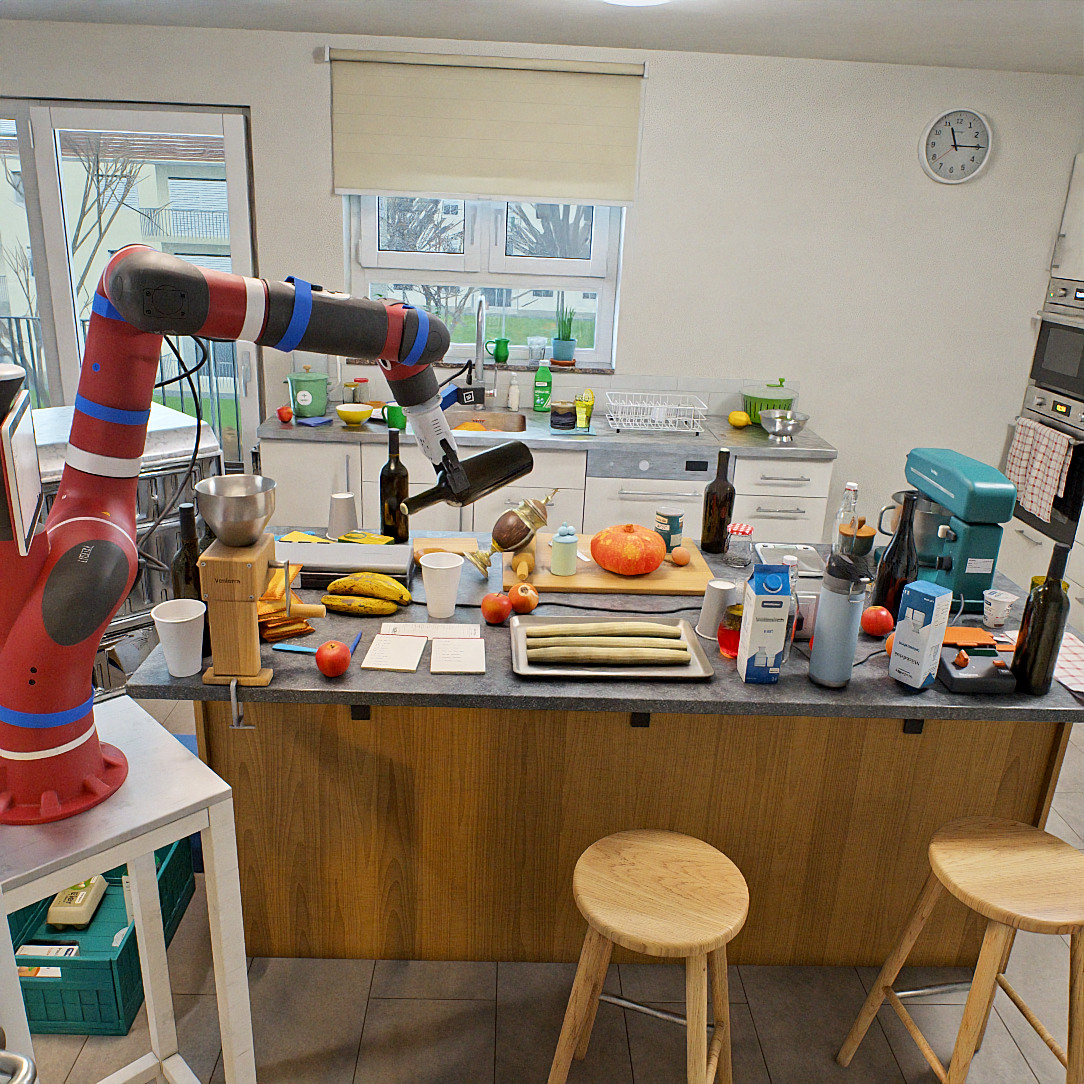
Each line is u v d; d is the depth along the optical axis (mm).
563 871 2216
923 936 2309
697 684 1793
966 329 4176
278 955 2280
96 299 1334
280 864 2190
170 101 3789
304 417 3860
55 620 1224
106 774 1376
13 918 2205
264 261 4007
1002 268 4091
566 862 2207
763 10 2970
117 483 1406
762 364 4208
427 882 2217
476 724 2077
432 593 2009
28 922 2270
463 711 2065
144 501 3263
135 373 1377
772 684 1806
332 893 2221
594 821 2170
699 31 3354
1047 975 2331
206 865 1415
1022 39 3194
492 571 2307
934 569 2359
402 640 1902
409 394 1596
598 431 3876
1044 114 3883
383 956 2288
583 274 4203
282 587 1889
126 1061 1985
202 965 2249
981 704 1764
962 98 3856
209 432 3402
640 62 3784
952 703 1763
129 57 3731
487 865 2205
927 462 2300
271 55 3742
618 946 2295
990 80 3835
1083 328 3837
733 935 1549
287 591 1734
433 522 3811
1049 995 2269
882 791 2162
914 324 4164
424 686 1738
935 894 1822
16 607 1230
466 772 2118
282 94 3791
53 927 2324
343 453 3706
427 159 3870
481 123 3831
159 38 3711
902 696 1781
